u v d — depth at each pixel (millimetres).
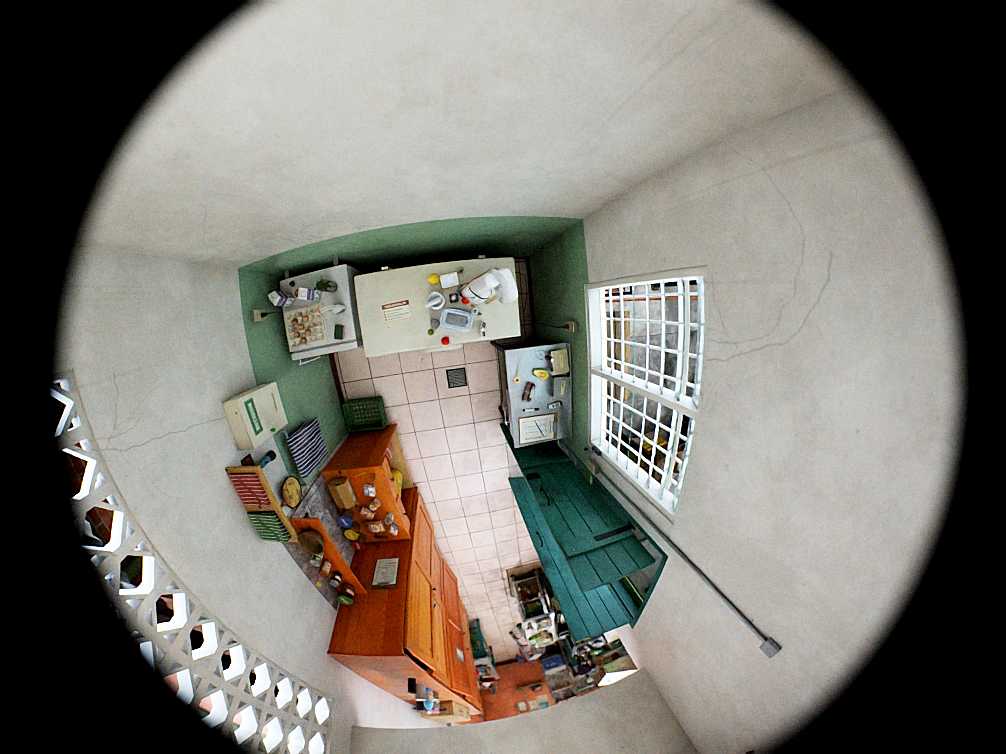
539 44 237
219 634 349
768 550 469
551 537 2089
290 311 1355
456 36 208
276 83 172
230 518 691
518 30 205
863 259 204
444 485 2875
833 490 307
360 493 1778
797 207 318
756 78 177
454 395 2655
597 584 935
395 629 1149
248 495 798
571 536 1254
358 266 1758
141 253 308
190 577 355
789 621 310
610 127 496
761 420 548
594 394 1661
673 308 3054
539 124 503
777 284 443
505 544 3328
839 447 307
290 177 474
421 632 1333
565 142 590
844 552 233
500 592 3628
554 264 1854
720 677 458
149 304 387
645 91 332
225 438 797
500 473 3004
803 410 413
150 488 330
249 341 1062
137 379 345
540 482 1768
